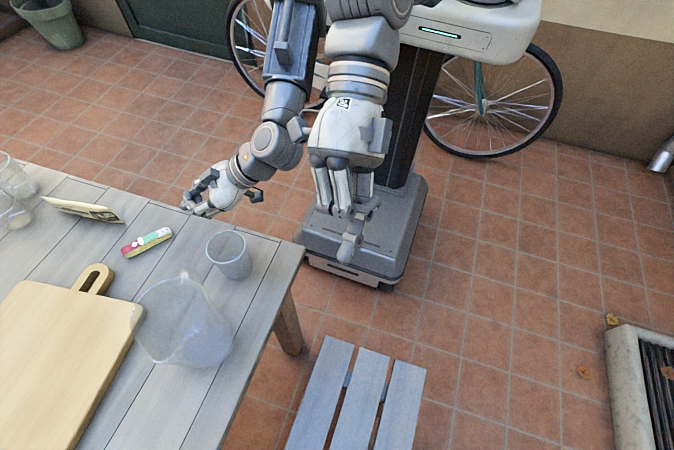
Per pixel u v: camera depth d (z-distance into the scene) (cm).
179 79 221.2
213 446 55.2
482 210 177.3
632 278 160.8
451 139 204.0
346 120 29.6
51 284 67.9
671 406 130.7
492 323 146.0
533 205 180.8
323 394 87.3
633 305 153.6
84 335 61.1
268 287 69.9
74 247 72.4
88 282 67.4
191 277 70.2
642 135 189.2
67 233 74.1
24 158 180.5
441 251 163.3
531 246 167.3
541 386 133.6
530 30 63.5
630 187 191.0
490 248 165.5
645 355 140.2
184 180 178.0
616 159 202.2
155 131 195.6
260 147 51.6
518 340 142.7
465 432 124.1
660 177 196.1
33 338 60.5
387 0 27.6
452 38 66.7
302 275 153.3
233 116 205.2
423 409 127.4
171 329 64.5
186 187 175.7
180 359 61.8
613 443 124.9
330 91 30.9
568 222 176.1
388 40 29.7
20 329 61.2
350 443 82.0
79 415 54.8
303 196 176.3
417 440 122.0
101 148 186.9
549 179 191.2
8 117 195.3
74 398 56.0
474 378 134.0
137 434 55.5
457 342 141.0
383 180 142.8
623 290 157.3
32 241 72.7
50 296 64.5
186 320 65.5
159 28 231.0
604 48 161.2
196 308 66.8
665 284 160.0
